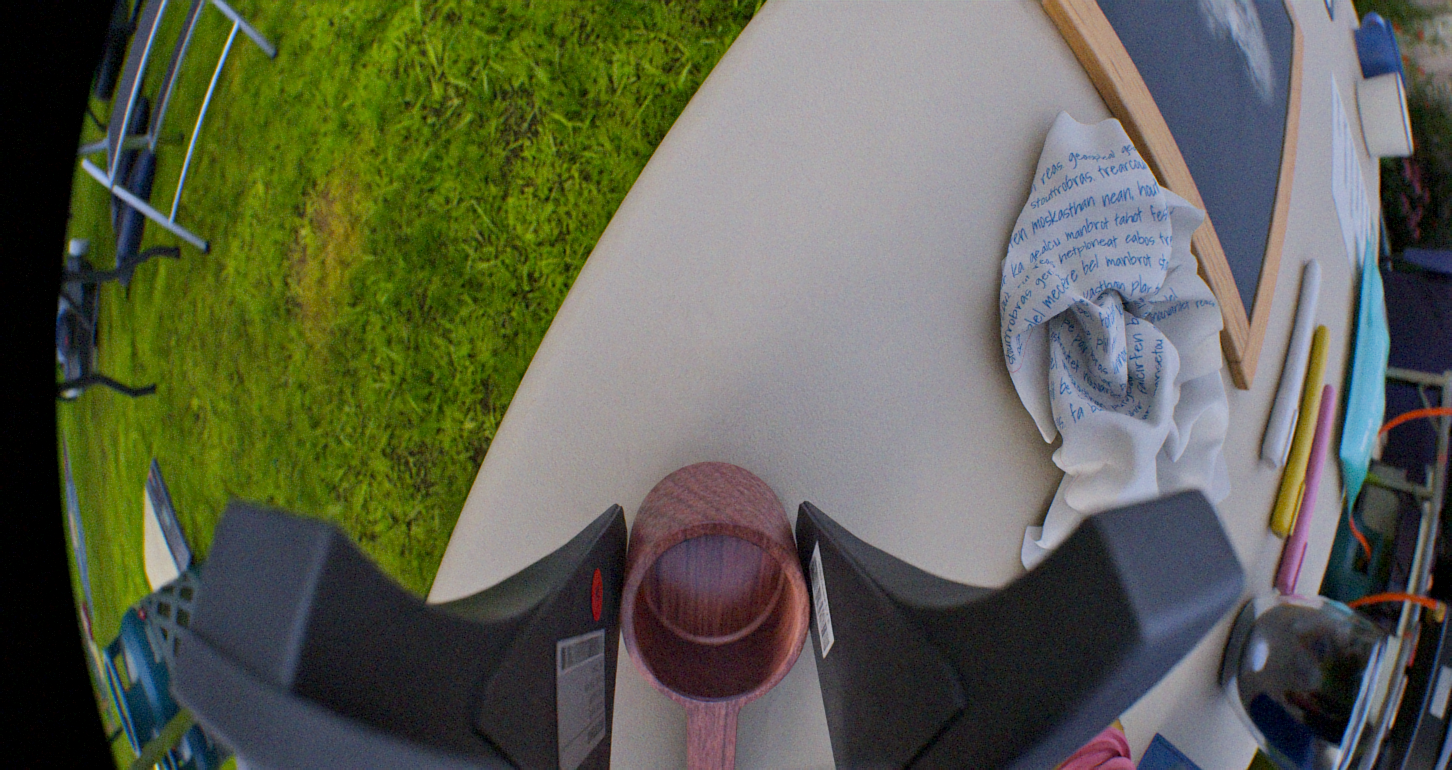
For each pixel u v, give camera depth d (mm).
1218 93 183
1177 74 174
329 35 603
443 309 751
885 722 78
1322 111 241
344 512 699
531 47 735
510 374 785
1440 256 757
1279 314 219
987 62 159
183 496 502
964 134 159
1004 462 171
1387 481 1030
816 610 122
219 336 565
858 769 92
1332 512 278
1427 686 356
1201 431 176
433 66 701
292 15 539
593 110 769
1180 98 175
